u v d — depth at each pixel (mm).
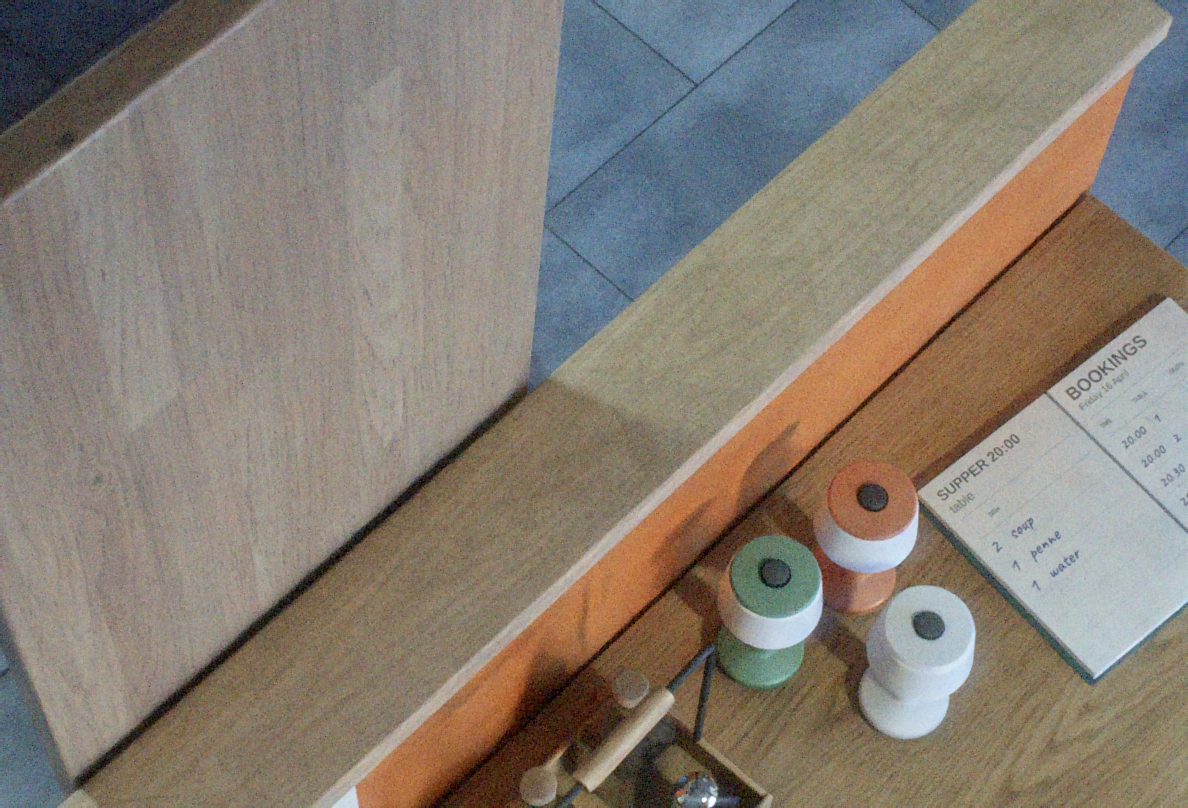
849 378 2088
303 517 1717
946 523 2105
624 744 1761
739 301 1920
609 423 1869
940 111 2006
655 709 1773
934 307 2144
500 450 1856
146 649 1663
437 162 1468
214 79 1197
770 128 3375
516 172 1573
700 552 2097
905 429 2155
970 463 2130
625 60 3420
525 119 1525
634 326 1908
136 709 1730
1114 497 2119
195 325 1371
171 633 1678
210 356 1415
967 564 2099
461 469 1848
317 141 1328
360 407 1653
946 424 2159
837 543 1965
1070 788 2010
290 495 1668
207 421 1476
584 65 3415
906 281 2022
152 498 1493
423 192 1483
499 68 1442
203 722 1753
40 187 1143
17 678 1587
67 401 1317
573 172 3335
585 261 3272
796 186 1970
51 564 1448
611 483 1846
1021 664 2058
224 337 1411
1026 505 2113
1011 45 2037
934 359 2188
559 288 3252
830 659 2056
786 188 1968
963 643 1904
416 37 1331
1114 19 2052
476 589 1805
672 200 3319
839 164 1980
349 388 1614
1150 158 3369
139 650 1654
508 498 1838
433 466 1854
